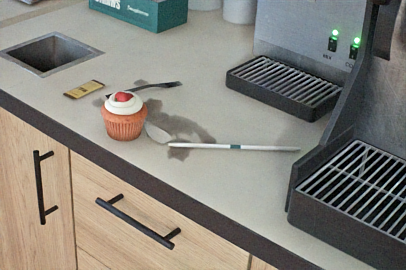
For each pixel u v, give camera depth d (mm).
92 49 1334
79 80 1213
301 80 1211
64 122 1077
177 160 1004
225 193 939
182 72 1271
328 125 910
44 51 1387
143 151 1019
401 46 877
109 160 1017
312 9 1186
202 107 1155
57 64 1424
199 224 934
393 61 894
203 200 921
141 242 1095
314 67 1236
